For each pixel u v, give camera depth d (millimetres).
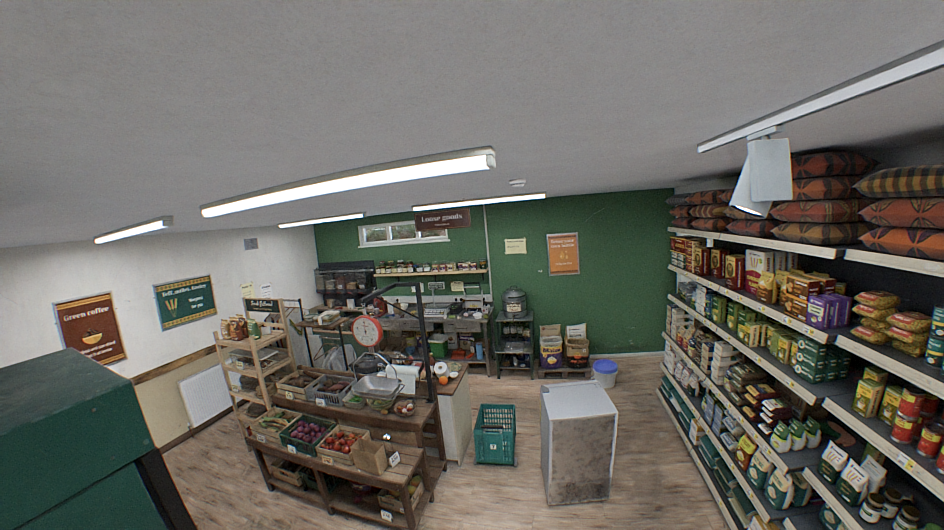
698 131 784
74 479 332
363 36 297
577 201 4069
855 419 741
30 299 1496
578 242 4126
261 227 4155
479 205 4442
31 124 249
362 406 2252
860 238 800
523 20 294
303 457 1853
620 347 4106
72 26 152
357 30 284
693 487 1770
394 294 4978
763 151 611
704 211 2049
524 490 2105
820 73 345
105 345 2054
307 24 258
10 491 227
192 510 1764
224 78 318
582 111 617
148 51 223
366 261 5035
